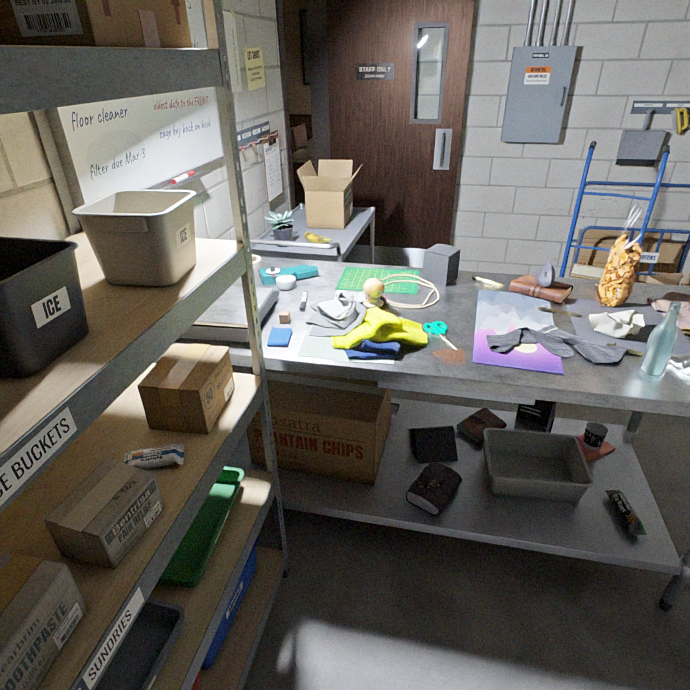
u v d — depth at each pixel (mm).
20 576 698
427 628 1598
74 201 1184
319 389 1817
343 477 1822
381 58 3200
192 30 1635
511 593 1698
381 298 1629
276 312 1625
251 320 1253
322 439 1748
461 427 2041
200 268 994
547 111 3156
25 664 651
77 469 1042
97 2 634
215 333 1433
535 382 1261
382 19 3088
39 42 646
